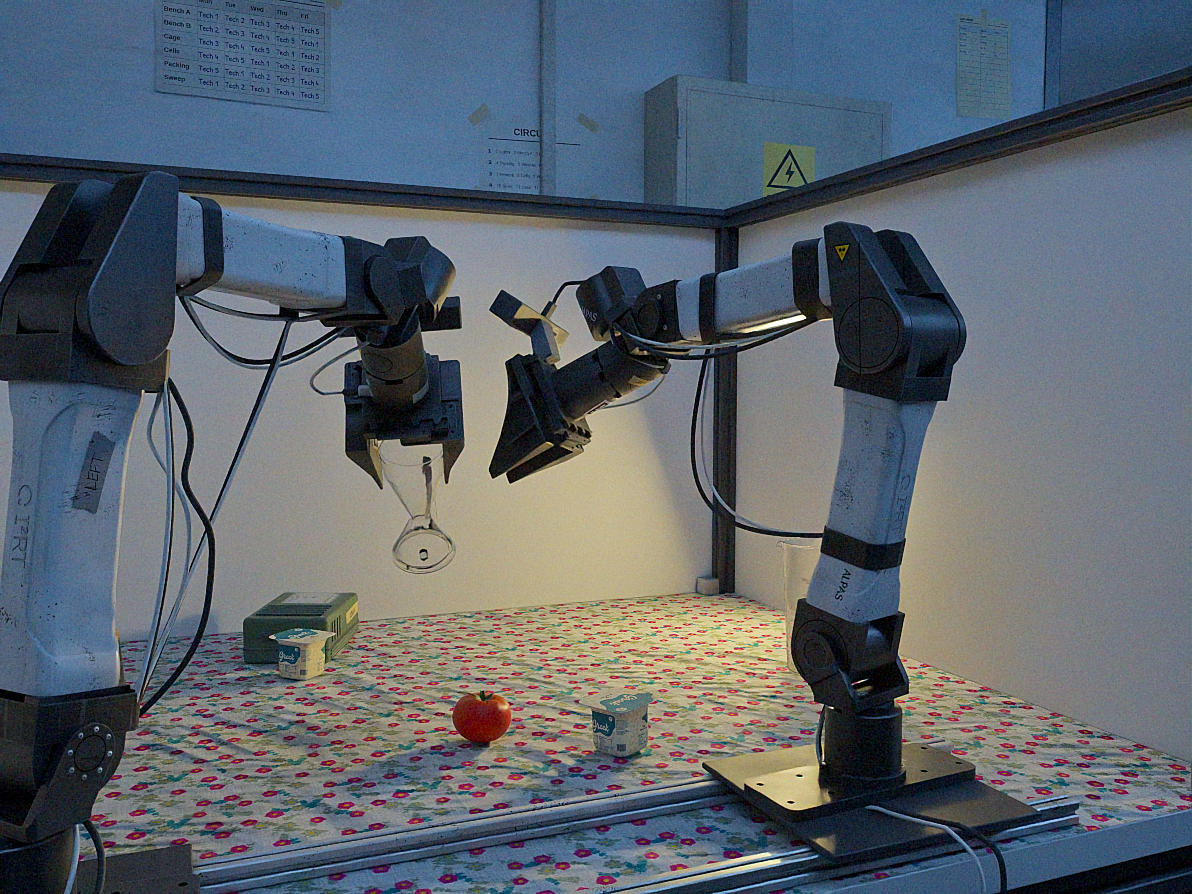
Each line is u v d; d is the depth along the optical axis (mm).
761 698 1176
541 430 1025
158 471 1426
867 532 814
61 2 1504
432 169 1732
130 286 620
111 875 695
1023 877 804
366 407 973
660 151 1818
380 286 841
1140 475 1023
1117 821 848
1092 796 899
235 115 1606
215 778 934
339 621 1362
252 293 755
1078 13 5343
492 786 917
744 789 834
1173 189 983
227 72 1595
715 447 1757
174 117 1572
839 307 800
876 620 857
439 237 1561
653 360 1015
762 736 1049
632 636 1461
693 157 1777
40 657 596
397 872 756
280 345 832
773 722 1093
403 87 1705
